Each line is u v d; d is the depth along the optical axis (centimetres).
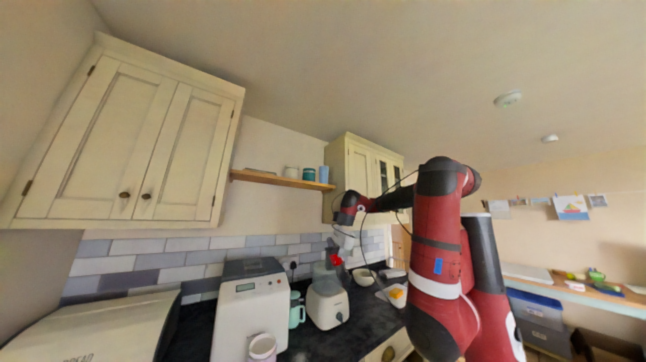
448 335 27.6
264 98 92.7
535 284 135.9
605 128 105.2
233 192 95.1
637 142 121.8
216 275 81.3
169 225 53.0
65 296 52.3
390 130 125.5
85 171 44.1
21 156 36.9
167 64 60.2
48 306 47.8
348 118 111.7
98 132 47.1
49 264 47.0
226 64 70.0
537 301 139.1
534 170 185.5
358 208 67.3
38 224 37.0
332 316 68.3
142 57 56.2
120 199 47.0
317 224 125.6
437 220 31.6
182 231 77.3
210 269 80.3
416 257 33.6
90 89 47.0
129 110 52.5
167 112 59.0
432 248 31.1
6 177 34.7
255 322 50.8
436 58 64.8
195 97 65.5
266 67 72.0
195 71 65.2
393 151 166.5
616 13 43.7
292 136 128.1
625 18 44.6
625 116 90.9
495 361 31.2
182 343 55.8
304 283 107.4
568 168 162.6
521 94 77.3
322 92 87.7
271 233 103.6
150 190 51.7
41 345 36.0
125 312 49.1
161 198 53.6
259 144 110.7
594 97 78.2
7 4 29.4
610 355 101.6
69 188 41.6
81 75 46.3
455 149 155.3
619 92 73.3
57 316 43.1
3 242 35.6
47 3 35.6
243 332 48.3
